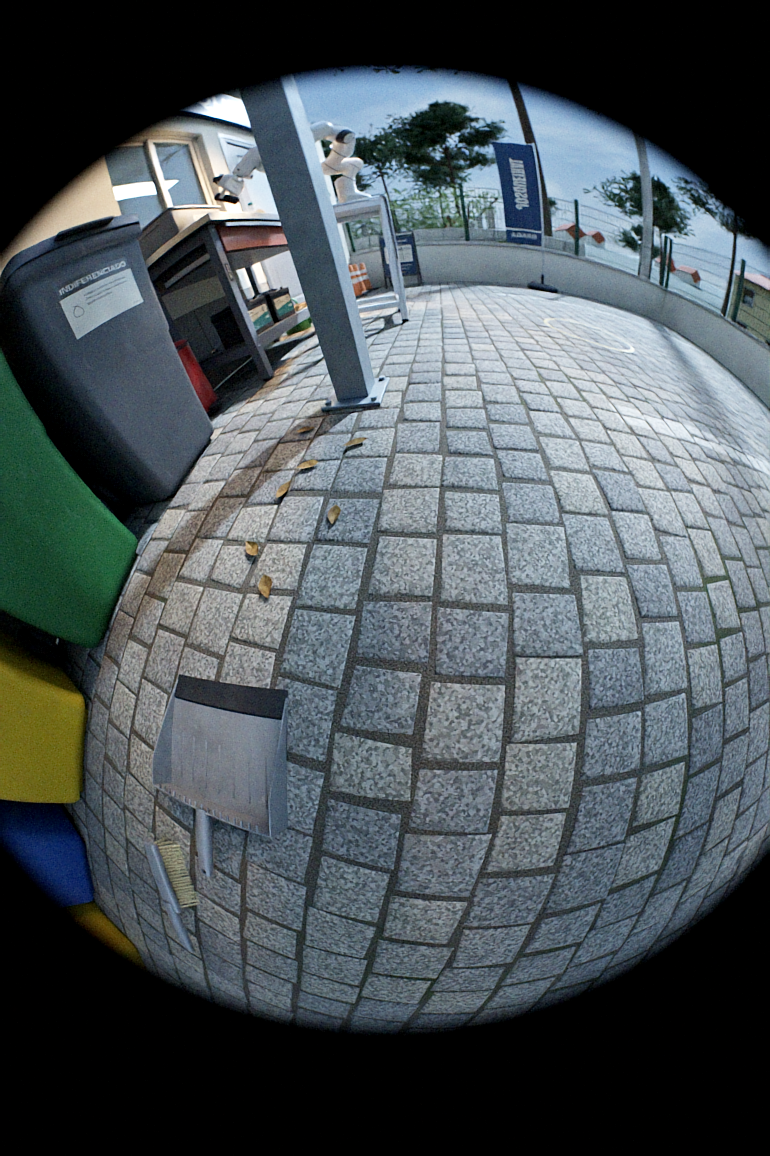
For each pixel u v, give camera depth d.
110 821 0.186
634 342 1.007
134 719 0.340
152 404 0.514
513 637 0.347
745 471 0.380
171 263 0.462
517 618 0.357
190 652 0.405
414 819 0.237
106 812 0.198
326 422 0.703
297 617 0.413
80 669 0.414
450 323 1.155
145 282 0.302
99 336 0.266
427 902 0.155
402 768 0.279
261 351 0.921
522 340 0.928
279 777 0.266
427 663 0.352
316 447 0.643
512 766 0.255
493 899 0.139
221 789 0.267
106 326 0.270
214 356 0.943
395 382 0.781
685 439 0.492
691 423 0.525
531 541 0.416
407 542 0.452
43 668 0.282
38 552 0.261
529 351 0.848
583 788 0.212
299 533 0.503
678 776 0.155
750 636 0.200
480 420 0.603
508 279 2.506
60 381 0.228
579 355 0.818
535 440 0.549
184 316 0.839
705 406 0.586
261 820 0.239
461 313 1.290
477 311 1.322
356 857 0.209
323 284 0.439
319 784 0.277
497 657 0.334
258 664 0.379
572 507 0.435
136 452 0.502
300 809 0.255
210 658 0.397
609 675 0.282
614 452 0.494
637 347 0.945
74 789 0.181
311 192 0.220
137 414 0.474
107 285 0.202
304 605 0.425
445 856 0.198
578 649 0.314
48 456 0.257
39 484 0.247
